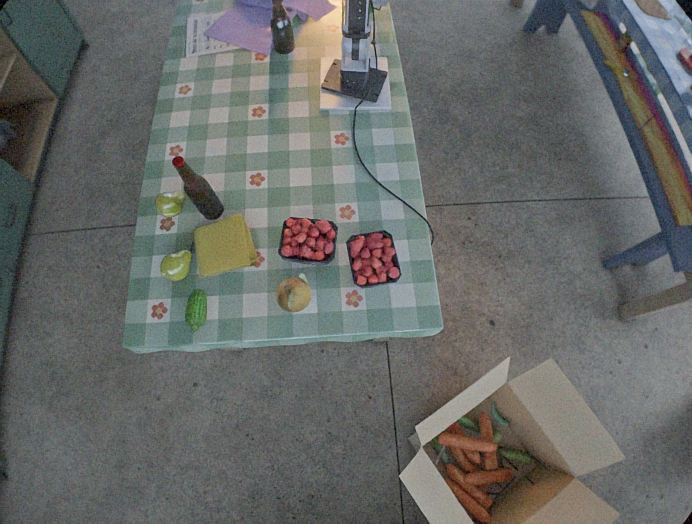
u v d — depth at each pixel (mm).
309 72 1142
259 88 1123
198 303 857
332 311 895
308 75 1138
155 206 931
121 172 1903
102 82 2124
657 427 1467
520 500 1248
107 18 2335
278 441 1482
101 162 1927
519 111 2019
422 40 2199
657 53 1207
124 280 1707
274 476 1438
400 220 973
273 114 1089
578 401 1103
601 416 1494
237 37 1196
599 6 1734
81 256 1748
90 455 1452
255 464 1452
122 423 1499
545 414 1182
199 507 1395
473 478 1314
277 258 941
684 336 1598
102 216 1819
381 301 903
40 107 1928
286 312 895
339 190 1003
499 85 2081
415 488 1044
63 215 1824
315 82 1128
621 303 1656
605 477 1410
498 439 1415
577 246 1751
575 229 1781
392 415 1513
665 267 1713
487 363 1577
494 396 1446
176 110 1100
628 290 1676
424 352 1595
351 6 888
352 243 889
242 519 1383
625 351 1583
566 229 1781
